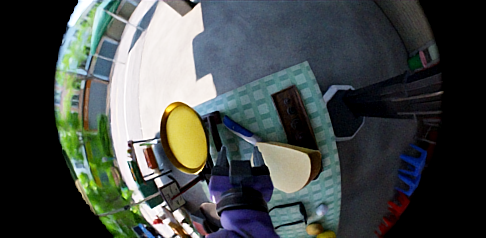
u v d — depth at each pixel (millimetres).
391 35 628
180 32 1749
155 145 1648
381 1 535
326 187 257
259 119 361
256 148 236
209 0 1659
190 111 275
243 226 62
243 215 74
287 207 284
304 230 227
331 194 243
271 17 1230
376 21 736
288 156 213
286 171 204
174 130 293
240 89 391
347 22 921
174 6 1490
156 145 1635
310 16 1082
